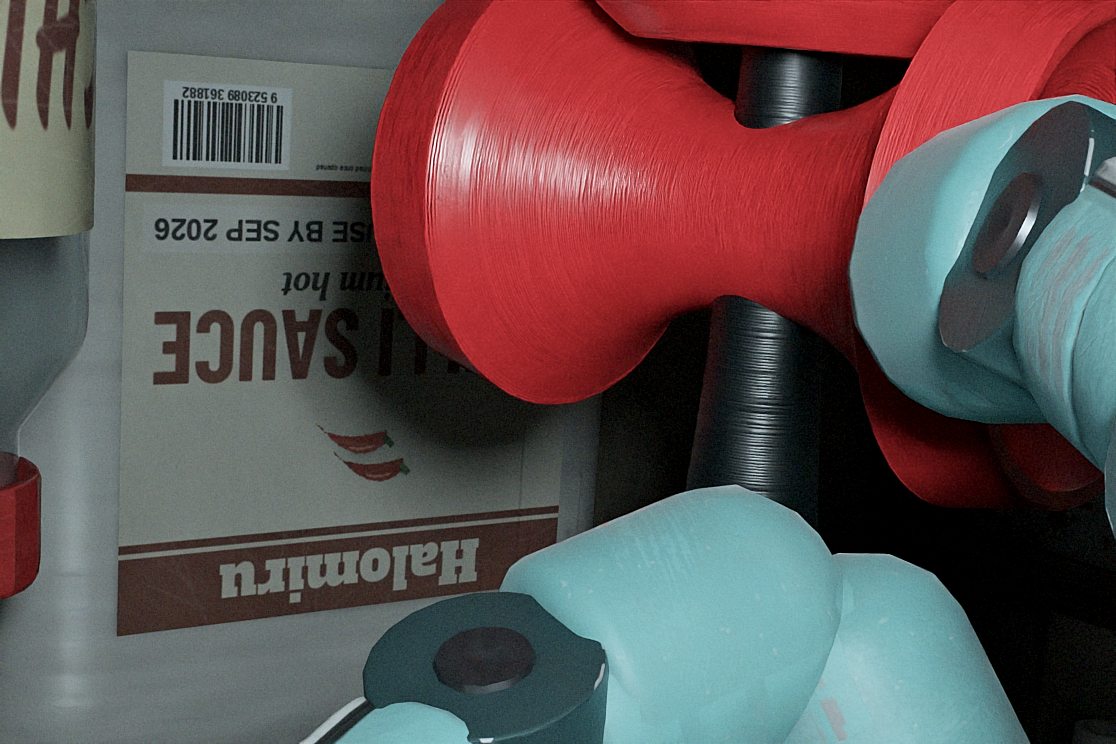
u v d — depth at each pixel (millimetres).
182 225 424
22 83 271
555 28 203
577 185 200
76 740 433
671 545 142
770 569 142
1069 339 106
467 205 200
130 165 413
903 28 181
